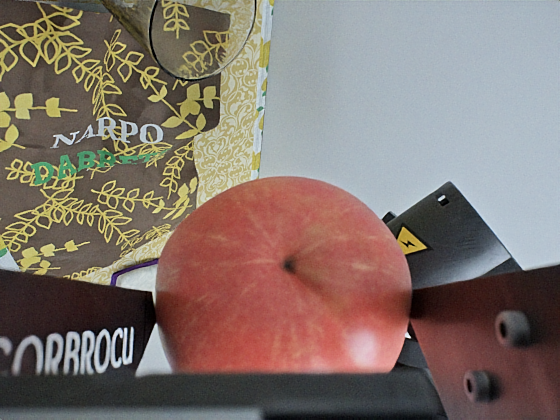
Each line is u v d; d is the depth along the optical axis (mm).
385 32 396
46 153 421
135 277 606
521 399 78
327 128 513
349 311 124
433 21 357
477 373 92
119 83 422
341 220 136
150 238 602
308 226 133
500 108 346
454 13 341
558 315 67
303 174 591
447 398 114
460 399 105
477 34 334
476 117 365
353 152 497
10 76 354
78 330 93
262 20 494
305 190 141
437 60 369
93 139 446
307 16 459
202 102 455
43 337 80
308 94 512
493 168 373
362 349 127
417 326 140
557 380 68
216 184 627
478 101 357
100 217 512
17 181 418
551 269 69
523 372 77
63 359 87
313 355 120
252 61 521
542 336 71
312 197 139
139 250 609
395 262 135
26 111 375
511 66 326
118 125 441
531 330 75
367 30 410
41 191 437
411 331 225
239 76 523
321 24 449
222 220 135
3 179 409
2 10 325
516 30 312
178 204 571
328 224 134
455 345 108
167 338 134
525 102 330
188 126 455
